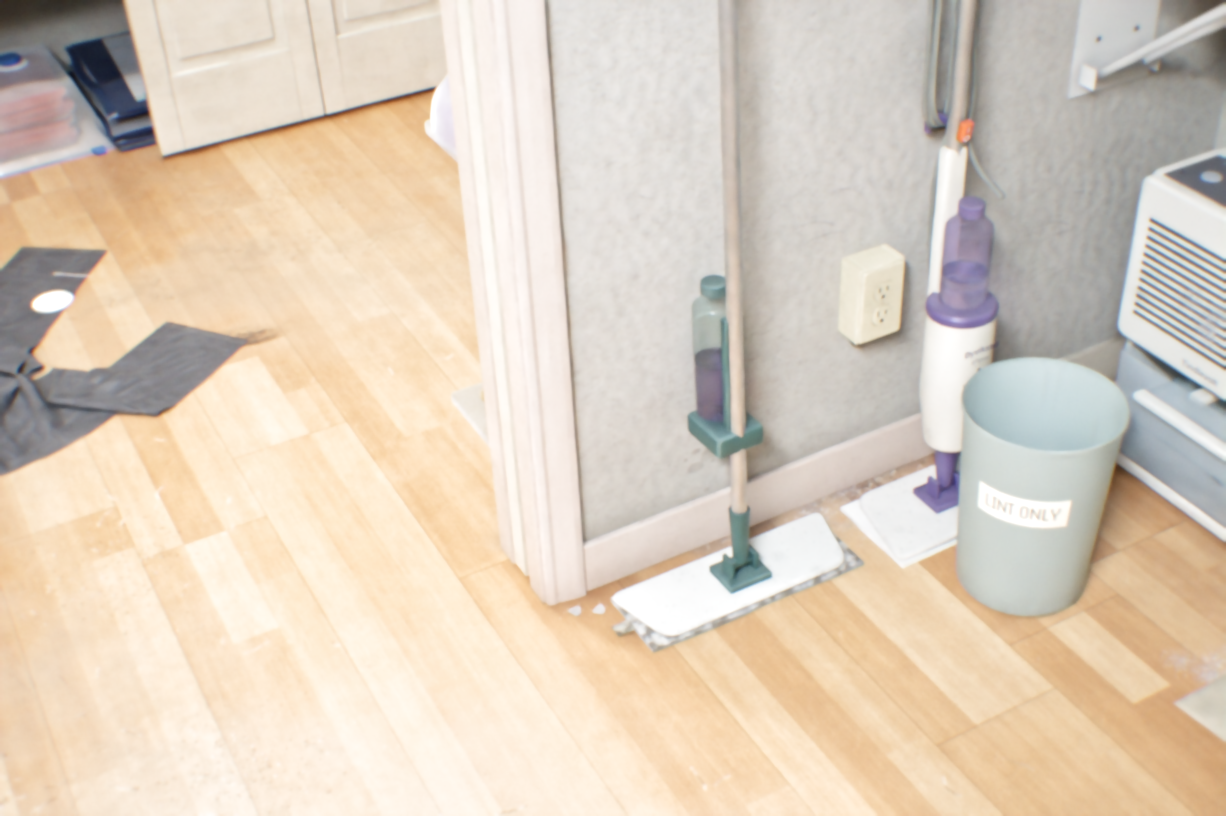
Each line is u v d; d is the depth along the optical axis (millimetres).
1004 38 2105
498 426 2144
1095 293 2480
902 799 1912
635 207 1943
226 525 2390
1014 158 2232
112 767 2003
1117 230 2427
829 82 1994
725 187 1882
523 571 2254
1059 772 1936
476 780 1962
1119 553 2260
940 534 2280
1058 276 2413
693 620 2154
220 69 3365
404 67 3575
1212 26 2096
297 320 2861
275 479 2479
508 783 1956
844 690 2062
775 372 2214
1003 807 1896
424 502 2417
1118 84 2261
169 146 3395
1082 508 2044
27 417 2637
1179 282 2159
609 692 2076
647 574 2262
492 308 2008
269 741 2029
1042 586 2120
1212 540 2275
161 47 3277
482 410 2571
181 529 2387
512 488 2175
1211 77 2353
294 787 1965
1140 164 2374
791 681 2079
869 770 1951
